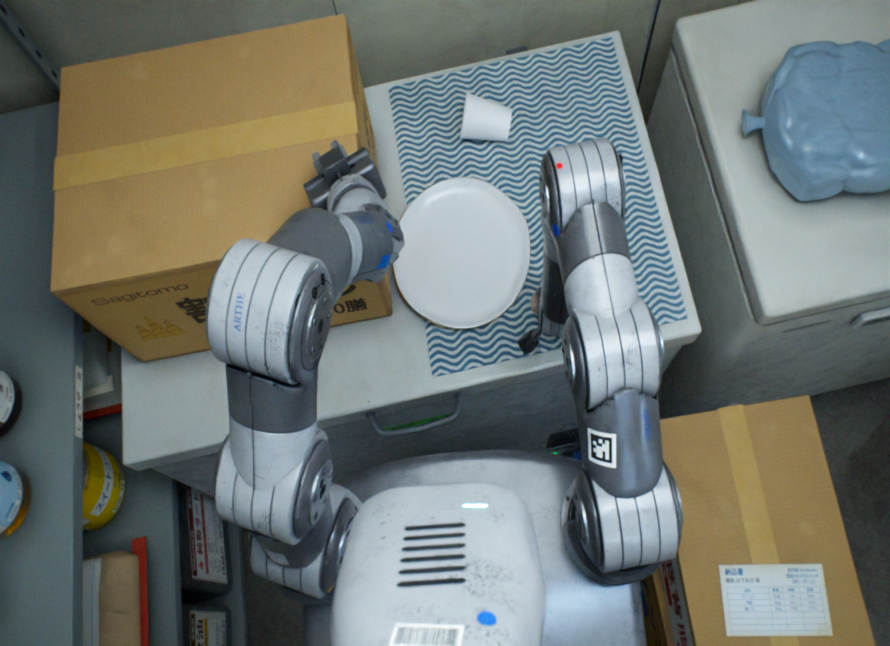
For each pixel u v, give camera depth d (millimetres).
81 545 1185
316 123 1095
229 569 1941
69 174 1095
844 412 2070
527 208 1365
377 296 1228
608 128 1405
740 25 1459
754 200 1343
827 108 1268
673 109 1568
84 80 1145
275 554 726
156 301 1112
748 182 1354
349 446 1487
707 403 1843
